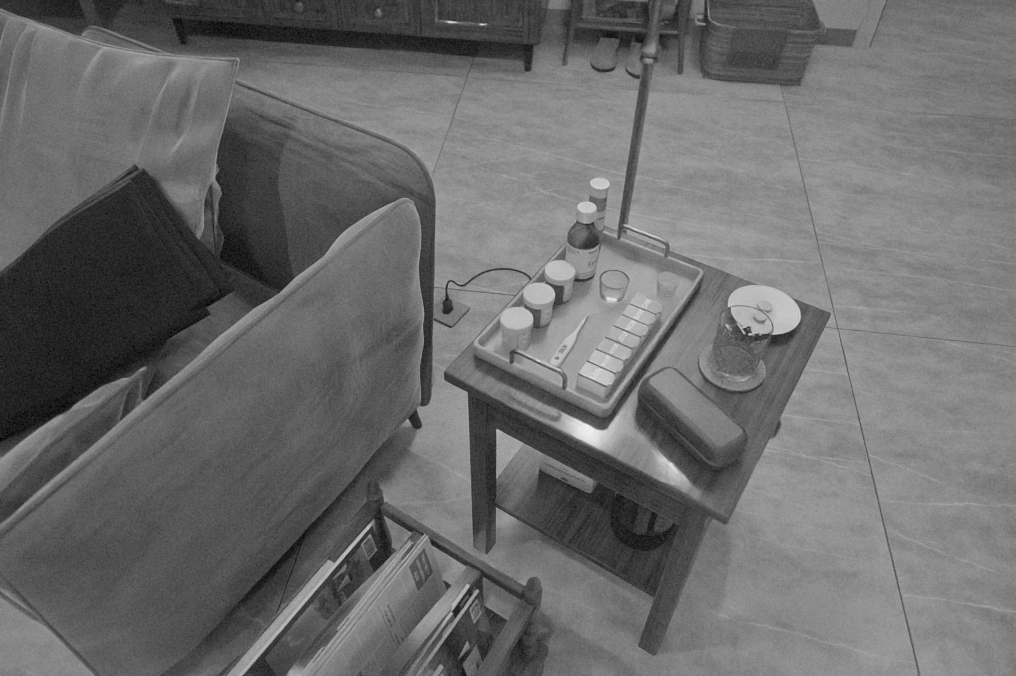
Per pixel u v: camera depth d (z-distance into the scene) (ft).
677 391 3.488
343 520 5.224
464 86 9.445
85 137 3.986
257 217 4.757
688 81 9.613
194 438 3.220
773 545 5.138
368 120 8.856
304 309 3.614
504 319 3.745
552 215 7.644
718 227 7.546
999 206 7.855
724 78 9.601
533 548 5.098
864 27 10.115
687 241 7.386
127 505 3.013
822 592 4.910
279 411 3.542
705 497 3.297
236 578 3.890
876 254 7.289
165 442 3.129
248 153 4.546
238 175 4.654
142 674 3.794
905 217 7.702
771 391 3.719
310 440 3.905
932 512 5.332
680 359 3.858
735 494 3.310
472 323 6.566
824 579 4.973
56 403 3.864
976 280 7.047
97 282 3.806
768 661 4.600
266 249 4.895
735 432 3.330
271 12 9.442
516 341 3.771
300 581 4.913
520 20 9.121
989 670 4.581
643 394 3.541
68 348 3.829
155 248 3.853
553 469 4.772
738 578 4.969
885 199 7.912
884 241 7.428
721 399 3.680
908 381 6.174
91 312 3.811
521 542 5.127
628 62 9.690
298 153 4.373
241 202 4.774
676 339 3.955
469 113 8.996
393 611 3.540
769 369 3.819
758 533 5.199
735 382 3.731
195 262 3.959
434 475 5.487
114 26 10.472
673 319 3.968
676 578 3.922
